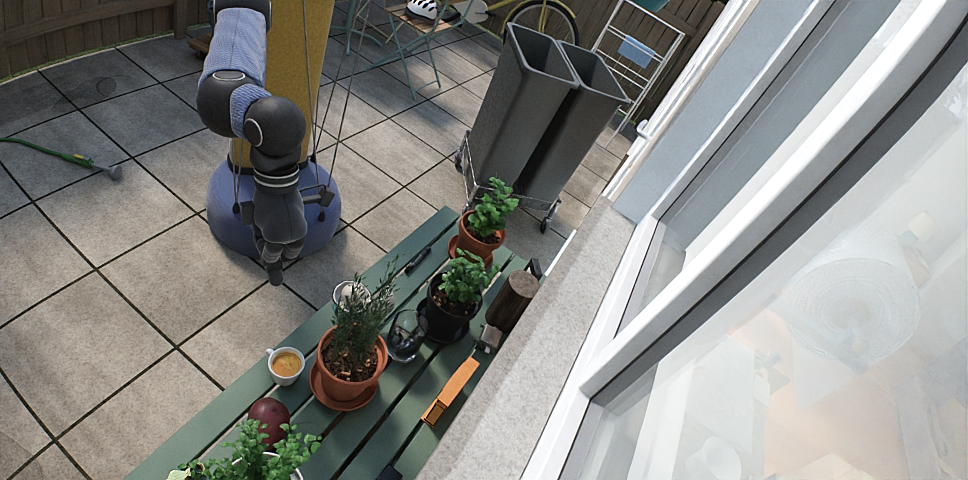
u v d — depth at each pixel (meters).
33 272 1.462
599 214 1.173
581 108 2.169
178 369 1.472
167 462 0.704
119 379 1.372
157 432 1.321
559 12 3.788
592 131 2.271
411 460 0.865
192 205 1.928
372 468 0.829
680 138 1.058
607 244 1.096
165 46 2.587
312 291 1.876
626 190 1.179
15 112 1.856
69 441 1.196
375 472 0.826
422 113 3.111
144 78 2.337
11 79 1.966
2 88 1.907
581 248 1.047
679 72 3.923
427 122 3.058
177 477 0.682
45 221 1.602
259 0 0.889
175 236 1.797
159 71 2.419
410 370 0.992
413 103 3.155
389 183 2.503
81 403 1.278
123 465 1.223
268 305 1.760
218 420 0.781
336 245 2.082
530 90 2.064
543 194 2.547
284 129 0.573
